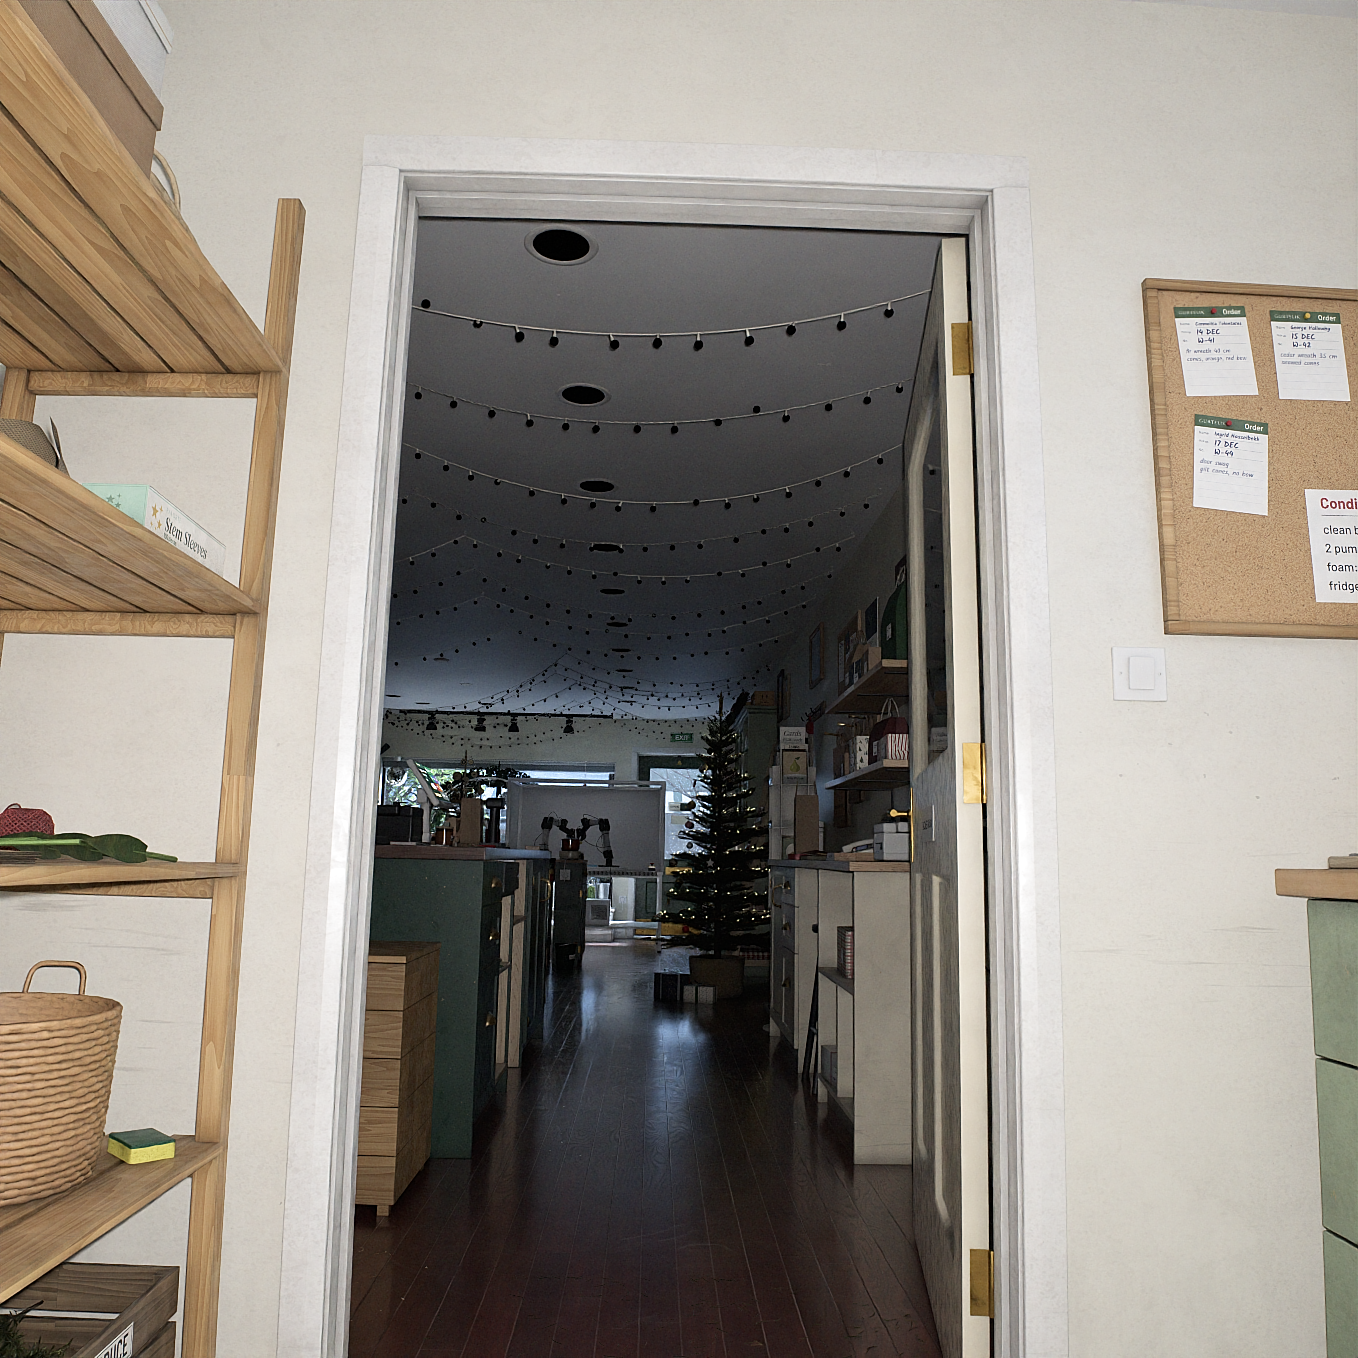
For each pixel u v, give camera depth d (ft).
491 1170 10.047
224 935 4.925
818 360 11.040
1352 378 5.813
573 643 26.176
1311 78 6.177
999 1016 5.387
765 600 21.421
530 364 11.263
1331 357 5.827
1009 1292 5.173
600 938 37.398
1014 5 6.201
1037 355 5.776
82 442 5.620
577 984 24.841
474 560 18.907
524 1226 8.535
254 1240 4.997
